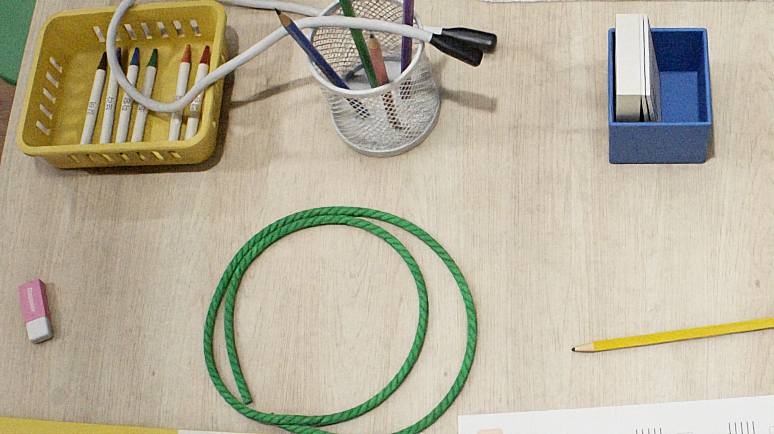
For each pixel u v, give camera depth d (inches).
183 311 32.78
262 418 31.35
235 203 33.99
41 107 34.92
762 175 34.88
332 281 33.27
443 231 33.92
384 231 33.59
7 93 59.55
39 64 33.39
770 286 33.69
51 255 33.20
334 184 34.31
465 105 35.34
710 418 32.28
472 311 32.87
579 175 34.67
